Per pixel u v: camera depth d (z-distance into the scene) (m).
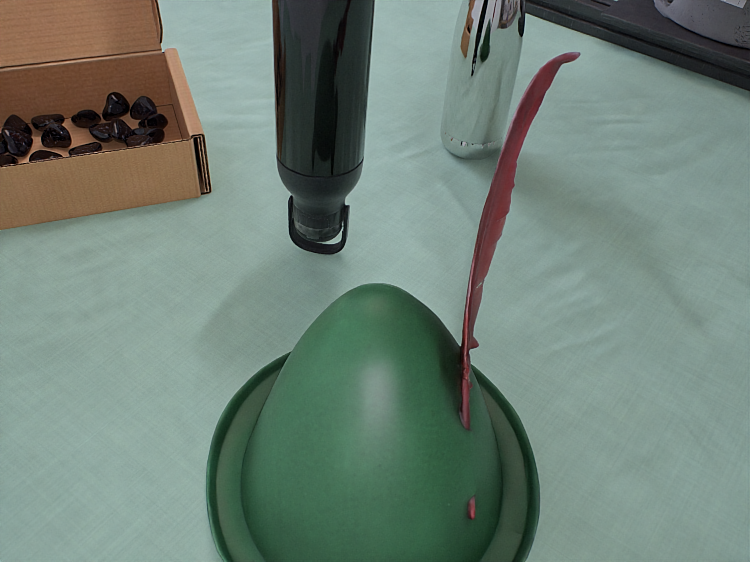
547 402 0.588
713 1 0.924
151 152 0.693
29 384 0.577
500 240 0.722
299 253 0.696
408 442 0.446
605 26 1.020
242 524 0.498
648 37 0.993
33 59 0.773
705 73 0.967
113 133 0.775
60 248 0.685
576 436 0.567
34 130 0.808
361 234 0.719
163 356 0.602
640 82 0.950
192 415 0.564
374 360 0.450
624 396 0.596
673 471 0.550
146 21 0.796
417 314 0.472
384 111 0.874
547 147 0.838
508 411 0.571
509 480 0.533
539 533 0.510
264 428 0.492
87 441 0.544
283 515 0.466
